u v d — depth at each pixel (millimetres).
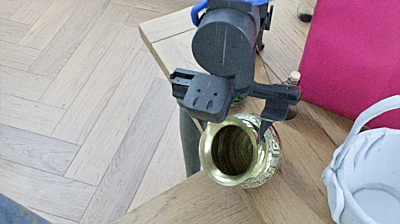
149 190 1449
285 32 849
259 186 632
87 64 1836
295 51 814
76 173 1495
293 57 804
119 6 2086
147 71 1807
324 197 620
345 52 604
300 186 631
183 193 946
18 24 2005
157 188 1453
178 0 2113
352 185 604
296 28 856
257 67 788
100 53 1878
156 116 1652
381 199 604
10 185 1469
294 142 681
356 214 488
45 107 1686
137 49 1893
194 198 938
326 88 676
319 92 692
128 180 1475
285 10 892
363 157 588
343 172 519
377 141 564
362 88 640
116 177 1483
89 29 1980
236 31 386
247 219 906
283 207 611
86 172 1497
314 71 664
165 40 838
